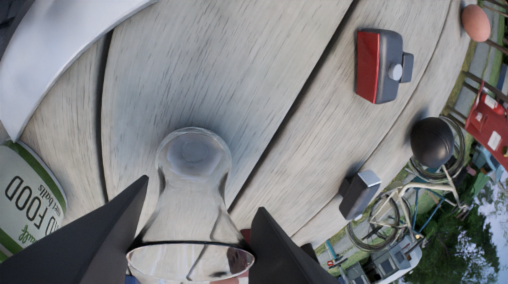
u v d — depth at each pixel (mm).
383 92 98
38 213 71
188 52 87
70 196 126
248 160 148
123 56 76
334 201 235
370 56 89
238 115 120
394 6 76
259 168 163
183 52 86
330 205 240
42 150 85
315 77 117
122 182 133
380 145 184
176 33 78
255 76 105
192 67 93
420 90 138
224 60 95
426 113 167
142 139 114
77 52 55
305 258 55
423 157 152
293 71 107
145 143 116
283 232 69
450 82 138
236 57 95
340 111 136
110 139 106
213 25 80
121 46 71
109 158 115
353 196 181
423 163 157
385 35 72
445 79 133
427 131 141
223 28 82
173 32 77
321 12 82
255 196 182
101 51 71
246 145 138
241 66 99
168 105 104
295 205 213
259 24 84
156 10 65
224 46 89
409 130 179
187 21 75
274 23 85
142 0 53
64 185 115
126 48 73
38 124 72
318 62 116
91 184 125
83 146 101
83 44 54
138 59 80
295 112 132
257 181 168
